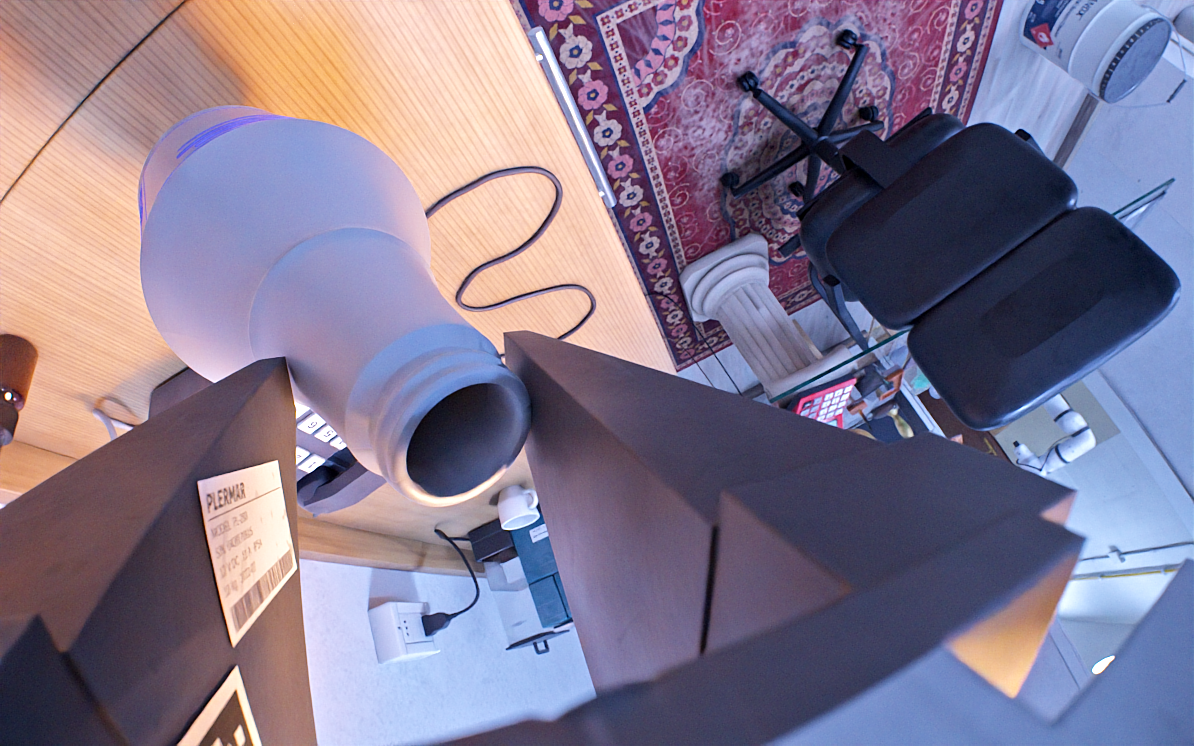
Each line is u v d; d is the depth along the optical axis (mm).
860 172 1103
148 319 289
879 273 956
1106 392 2513
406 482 72
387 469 70
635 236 1680
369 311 79
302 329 82
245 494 55
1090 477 2948
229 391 66
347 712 540
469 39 234
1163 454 2219
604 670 66
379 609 665
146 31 166
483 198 325
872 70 1369
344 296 82
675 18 1065
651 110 1274
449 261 360
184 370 338
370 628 659
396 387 71
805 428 51
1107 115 1745
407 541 807
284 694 53
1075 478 3120
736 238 1879
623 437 50
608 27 1038
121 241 239
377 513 685
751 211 1773
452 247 350
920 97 1527
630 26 1051
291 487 78
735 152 1502
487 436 91
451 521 815
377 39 216
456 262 364
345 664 581
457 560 924
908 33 1276
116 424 343
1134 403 2331
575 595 75
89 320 267
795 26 1169
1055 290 715
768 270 1995
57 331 260
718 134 1419
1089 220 699
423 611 724
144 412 353
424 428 103
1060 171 751
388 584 747
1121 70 1131
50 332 258
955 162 885
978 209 837
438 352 76
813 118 1476
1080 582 3439
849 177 1123
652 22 1058
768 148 1531
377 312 79
